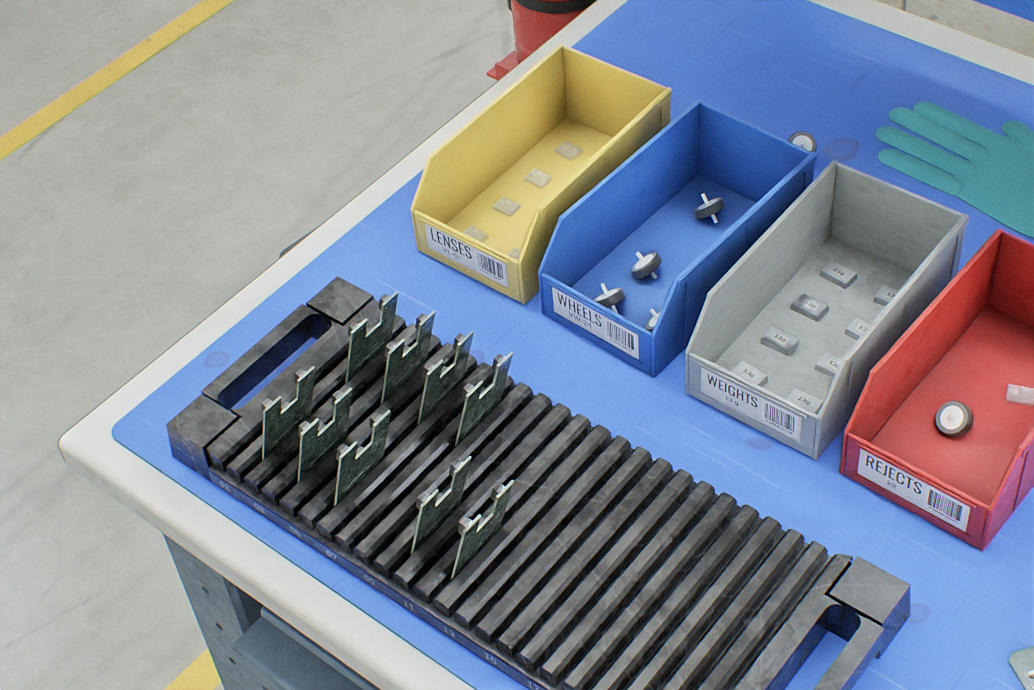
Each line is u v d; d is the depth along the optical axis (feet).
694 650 3.090
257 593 3.437
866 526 3.371
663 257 3.947
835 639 3.191
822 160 4.167
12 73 9.550
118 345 7.938
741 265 3.585
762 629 3.114
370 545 3.317
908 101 4.303
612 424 3.612
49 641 6.775
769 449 3.530
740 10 4.636
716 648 3.097
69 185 8.805
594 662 3.088
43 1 10.044
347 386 3.625
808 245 3.867
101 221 8.581
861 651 3.043
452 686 3.190
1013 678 3.103
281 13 9.766
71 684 6.622
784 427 3.495
